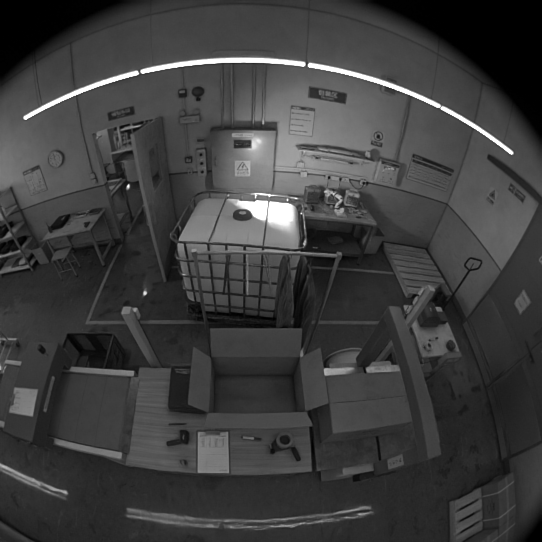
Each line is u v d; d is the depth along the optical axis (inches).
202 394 62.95
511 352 84.72
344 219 127.22
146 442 67.56
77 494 77.42
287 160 123.45
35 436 54.51
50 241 130.11
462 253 125.33
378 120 96.01
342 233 159.08
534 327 68.09
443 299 124.23
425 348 82.10
